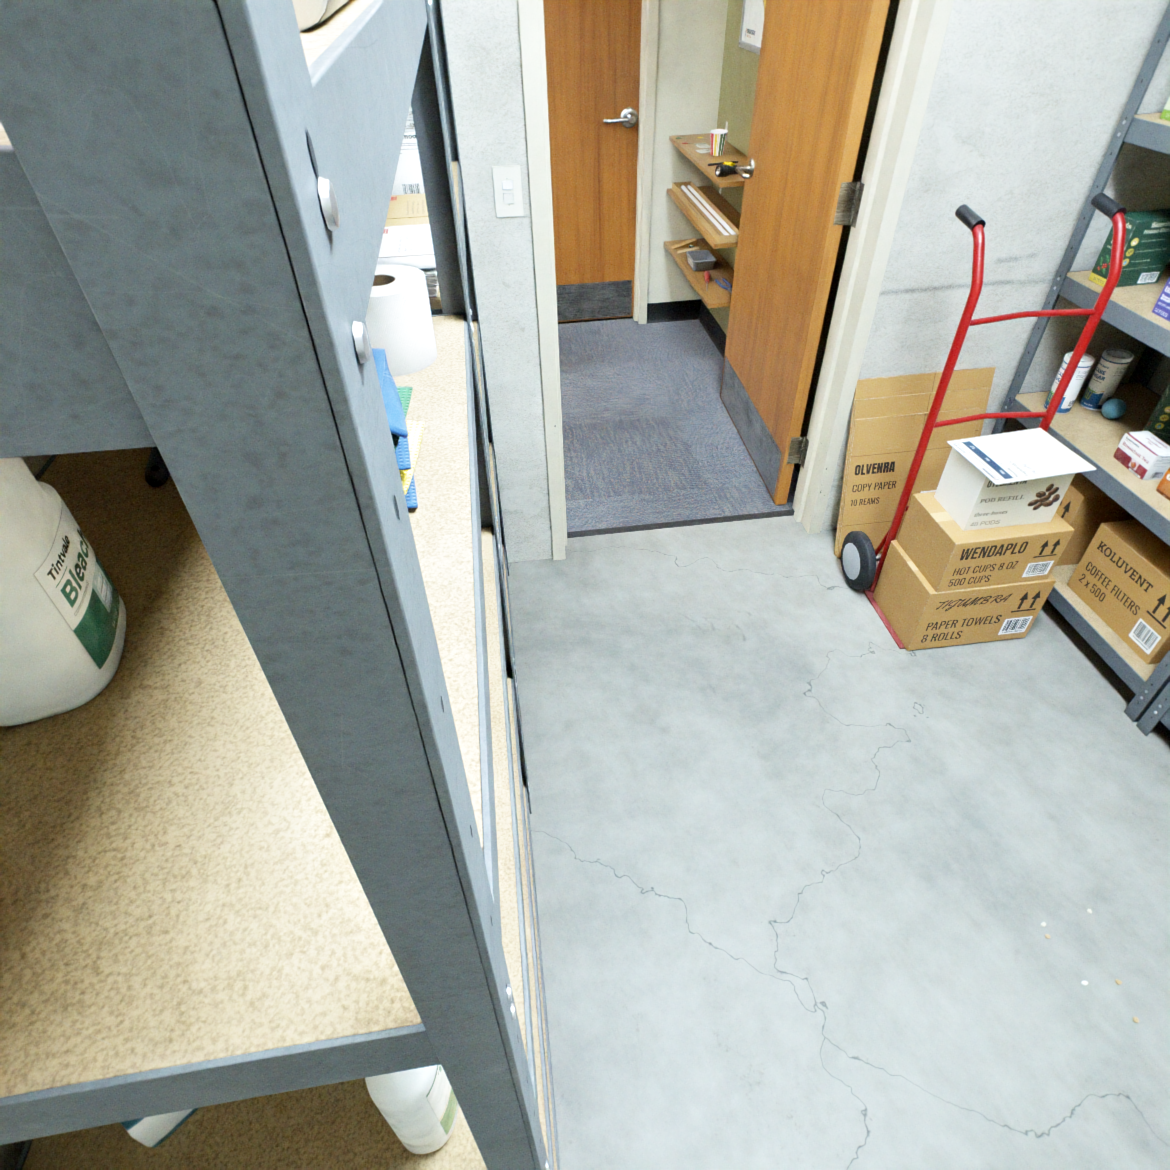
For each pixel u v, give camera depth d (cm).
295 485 15.1
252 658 55.7
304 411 14.1
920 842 180.6
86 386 13.7
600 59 347.5
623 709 213.2
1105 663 222.6
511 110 175.0
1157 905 168.6
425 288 89.3
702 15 336.0
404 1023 36.8
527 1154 52.7
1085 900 169.6
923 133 190.6
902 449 245.3
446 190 95.6
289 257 12.4
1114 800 188.4
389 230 122.7
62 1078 35.6
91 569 53.9
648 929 166.2
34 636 47.7
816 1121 139.6
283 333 13.1
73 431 14.2
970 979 157.5
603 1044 149.5
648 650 230.6
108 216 11.6
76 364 13.4
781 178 253.6
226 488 15.0
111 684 54.1
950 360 191.9
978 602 216.3
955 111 188.4
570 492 297.3
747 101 322.3
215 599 60.9
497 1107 44.7
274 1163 63.8
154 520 69.4
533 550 262.5
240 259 12.3
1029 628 227.6
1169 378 236.3
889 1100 141.9
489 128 176.8
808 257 235.7
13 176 11.5
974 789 191.3
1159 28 179.7
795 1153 136.1
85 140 11.0
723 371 343.4
